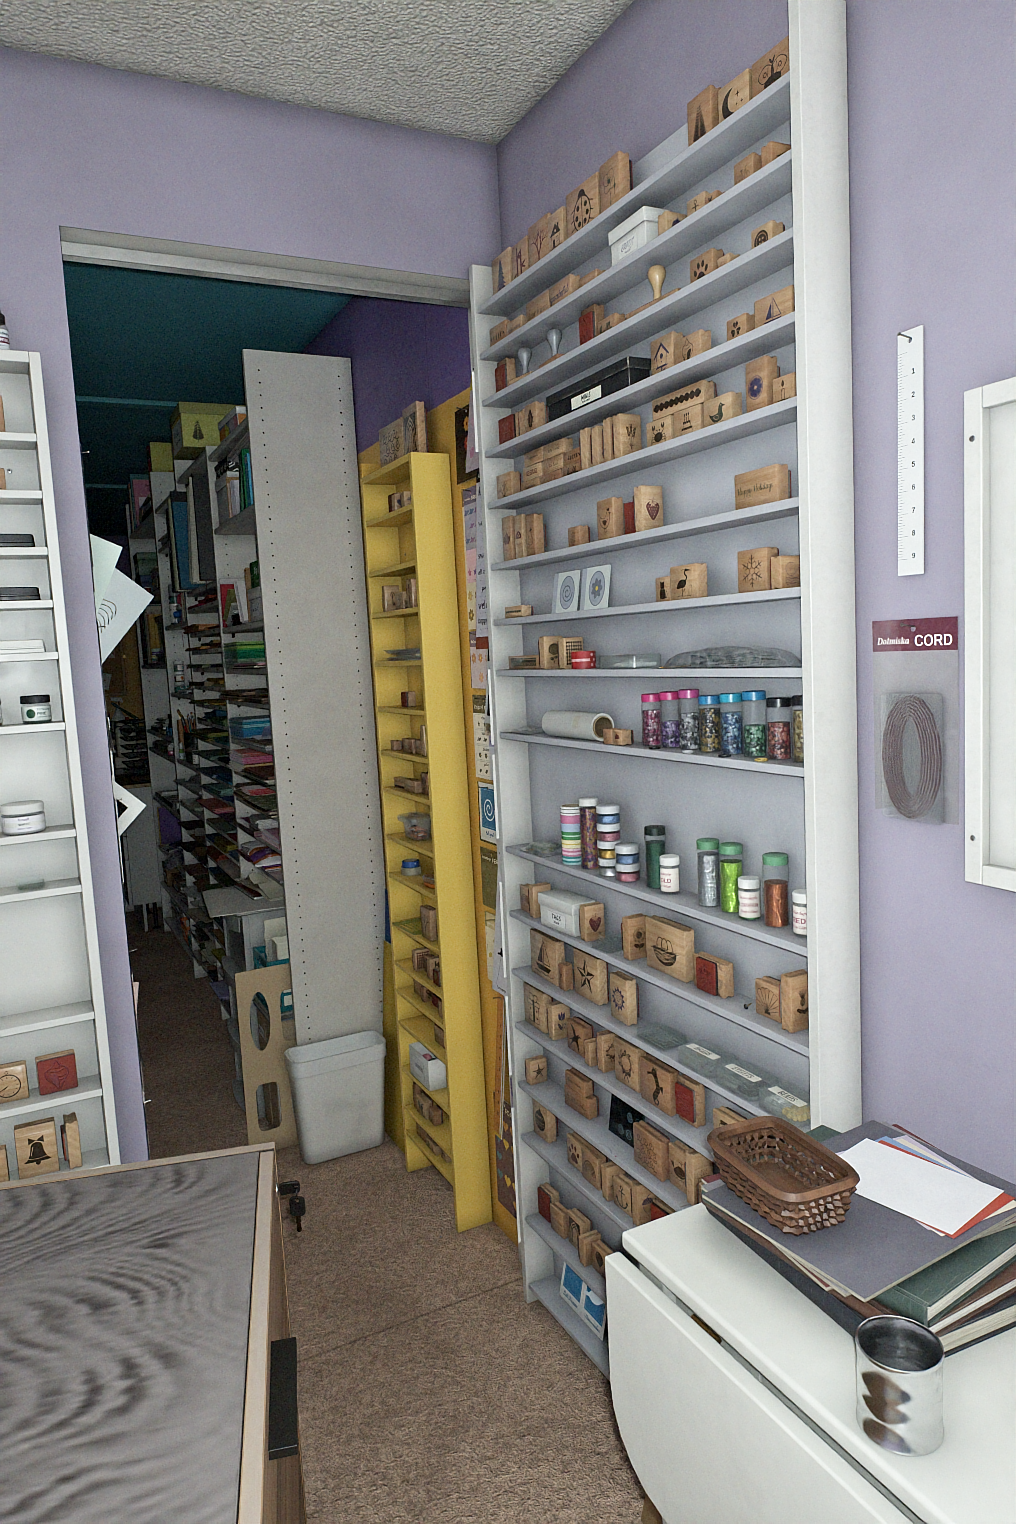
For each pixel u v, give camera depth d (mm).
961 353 1051
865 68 1124
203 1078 3314
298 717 2712
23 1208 1268
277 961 2801
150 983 4335
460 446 2139
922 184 1073
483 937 2294
